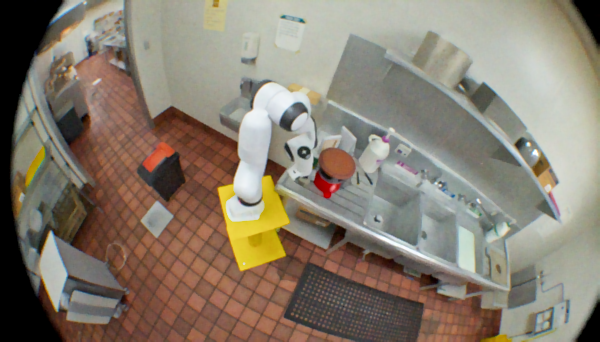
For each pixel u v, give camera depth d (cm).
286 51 115.4
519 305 120.6
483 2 42.5
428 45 63.0
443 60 60.8
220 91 164.8
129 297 85.0
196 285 123.2
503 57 57.8
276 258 160.6
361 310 148.8
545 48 31.8
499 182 110.3
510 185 105.5
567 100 36.6
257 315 125.1
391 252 122.0
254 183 69.9
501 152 90.0
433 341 132.0
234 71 142.1
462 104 67.0
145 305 89.6
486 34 55.5
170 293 108.5
